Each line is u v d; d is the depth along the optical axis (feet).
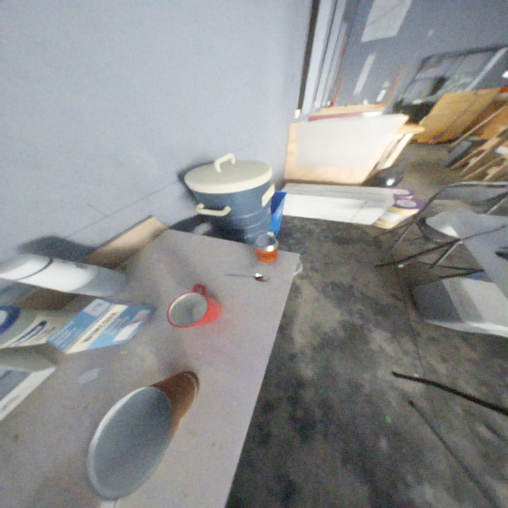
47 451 0.672
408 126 7.369
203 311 1.064
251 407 0.720
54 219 1.053
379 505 1.798
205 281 1.272
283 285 1.185
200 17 1.493
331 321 3.311
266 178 1.493
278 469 2.029
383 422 2.245
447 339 2.913
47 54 0.831
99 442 0.494
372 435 2.168
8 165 0.833
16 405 0.793
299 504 1.841
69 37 0.875
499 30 11.395
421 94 15.154
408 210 4.474
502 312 2.335
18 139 0.835
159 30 1.236
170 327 1.021
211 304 0.875
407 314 3.291
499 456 1.968
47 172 0.961
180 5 1.311
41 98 0.858
